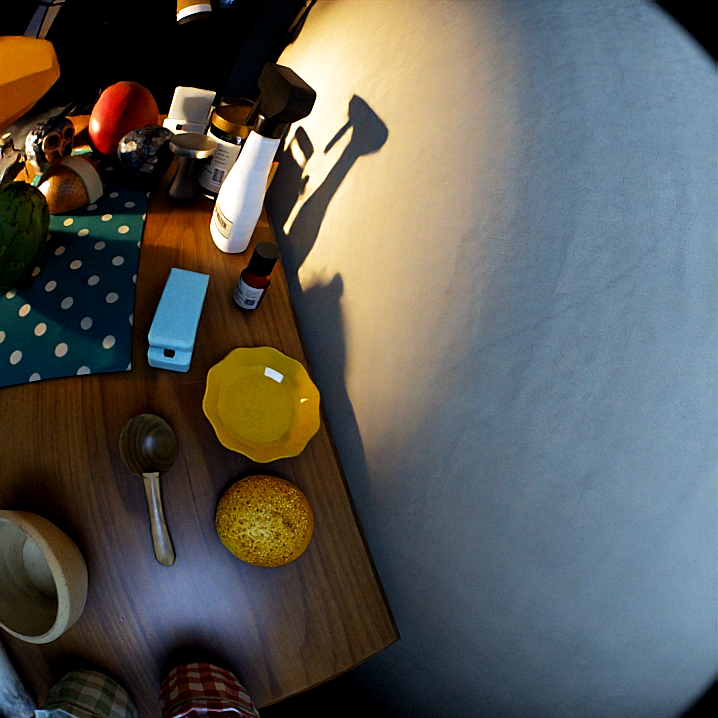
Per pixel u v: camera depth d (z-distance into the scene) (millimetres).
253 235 343
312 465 258
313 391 268
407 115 186
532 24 72
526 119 113
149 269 253
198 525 189
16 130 176
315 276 324
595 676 74
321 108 287
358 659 187
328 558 225
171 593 153
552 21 60
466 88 137
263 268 245
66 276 198
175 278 229
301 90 163
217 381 233
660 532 75
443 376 197
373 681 298
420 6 130
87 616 108
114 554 145
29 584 86
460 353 184
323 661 174
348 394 291
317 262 319
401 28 158
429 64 153
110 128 206
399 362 231
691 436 69
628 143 70
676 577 58
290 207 367
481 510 174
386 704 273
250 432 238
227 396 241
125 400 198
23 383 149
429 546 213
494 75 116
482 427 174
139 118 225
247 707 91
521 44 89
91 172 211
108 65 1168
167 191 282
